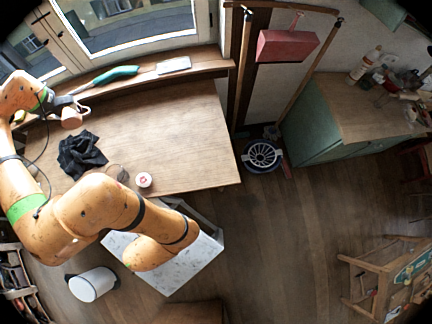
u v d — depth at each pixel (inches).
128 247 25.60
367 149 54.89
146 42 28.57
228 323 49.75
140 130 36.17
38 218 11.18
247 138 72.29
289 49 26.01
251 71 38.01
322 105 41.40
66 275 45.57
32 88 13.90
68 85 32.41
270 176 69.22
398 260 37.22
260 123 68.49
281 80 42.79
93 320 54.68
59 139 36.07
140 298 58.96
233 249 63.76
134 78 32.07
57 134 36.36
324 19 22.78
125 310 57.27
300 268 61.75
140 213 15.45
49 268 59.85
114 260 62.32
